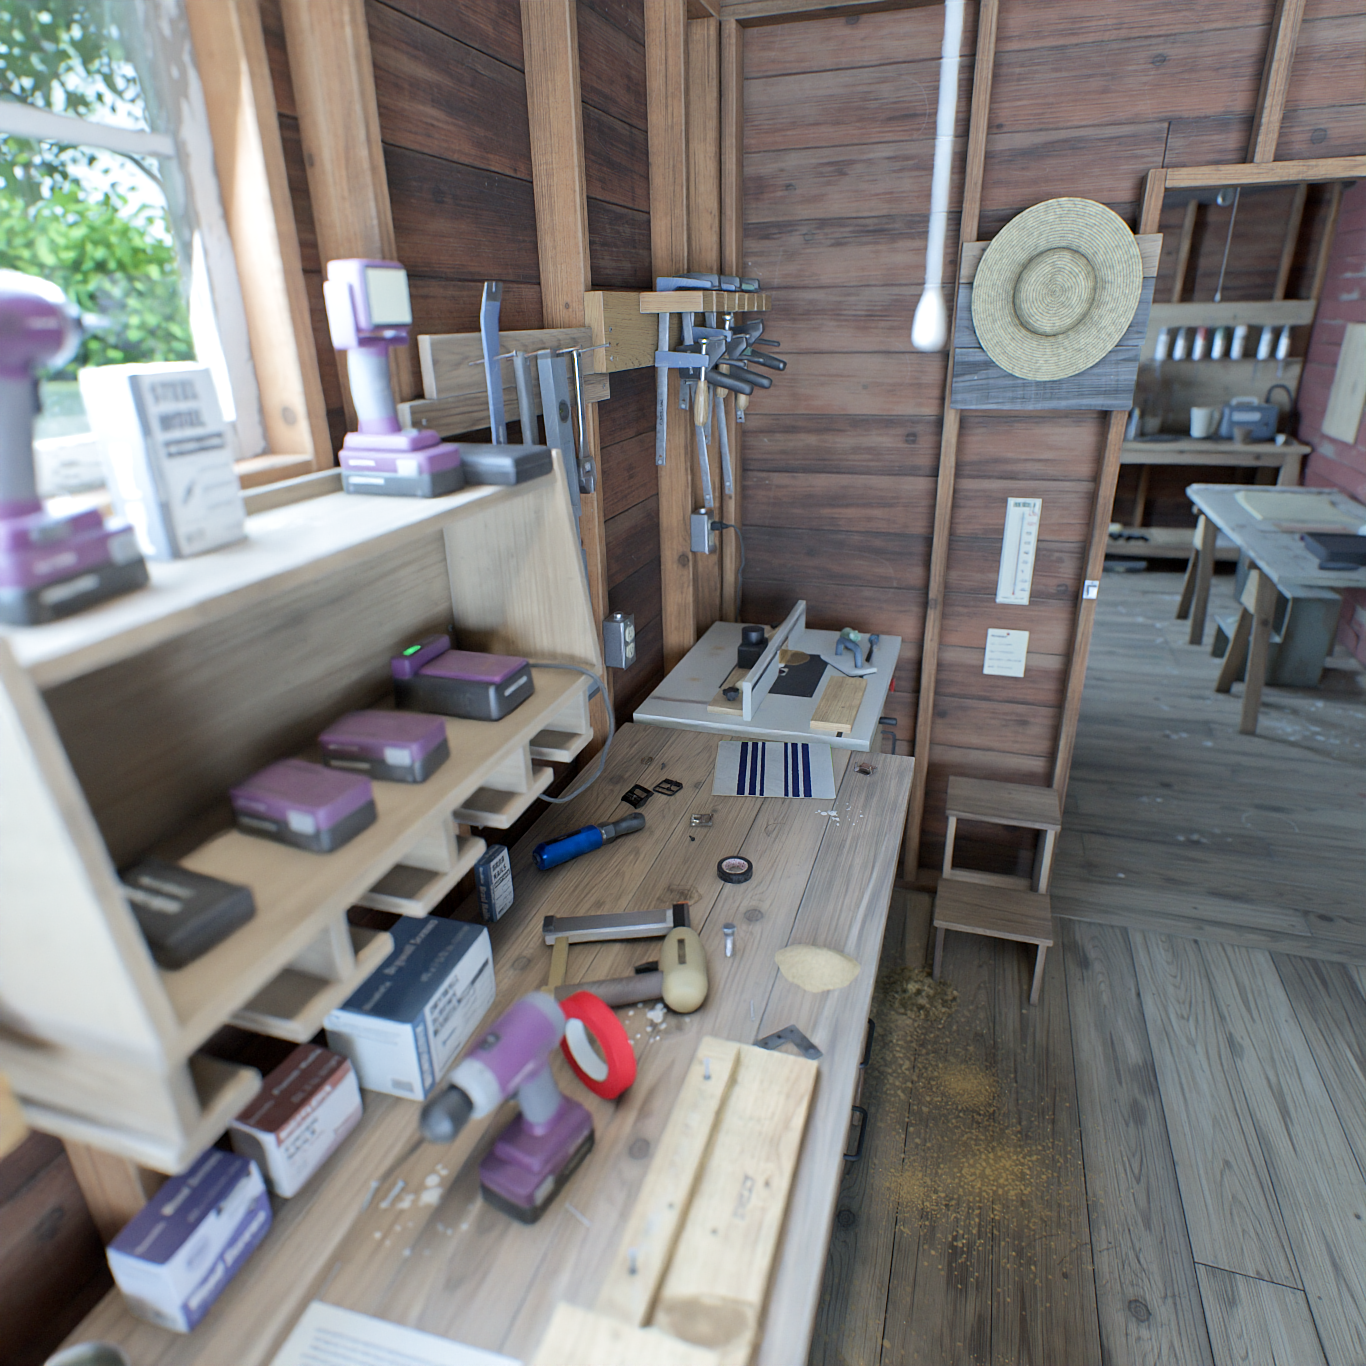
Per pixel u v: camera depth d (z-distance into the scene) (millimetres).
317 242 1113
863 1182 1958
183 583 680
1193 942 2666
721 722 2037
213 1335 825
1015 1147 2031
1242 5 1953
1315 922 2740
